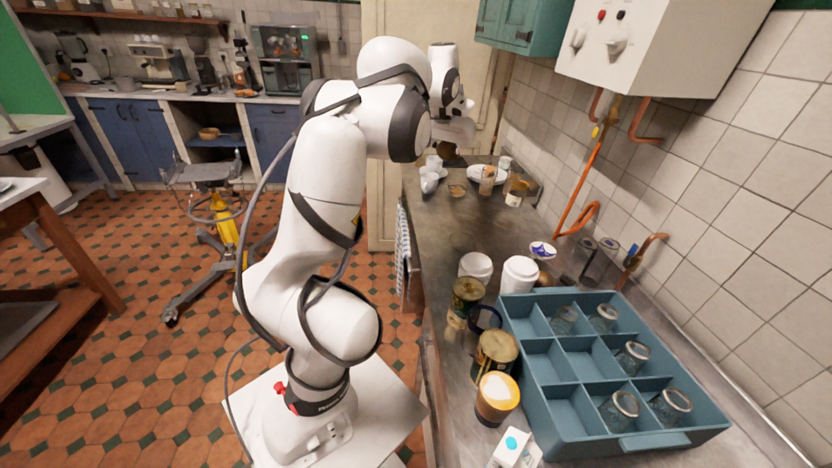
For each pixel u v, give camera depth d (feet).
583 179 3.135
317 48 9.261
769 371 1.976
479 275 2.555
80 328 5.696
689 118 2.455
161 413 4.613
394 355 5.617
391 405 2.305
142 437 4.348
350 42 9.561
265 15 8.959
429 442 3.792
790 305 1.872
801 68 1.811
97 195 9.458
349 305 1.456
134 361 5.243
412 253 5.448
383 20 4.984
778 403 1.934
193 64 9.508
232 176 5.674
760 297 2.018
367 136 1.482
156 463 4.115
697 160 2.399
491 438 1.935
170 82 8.624
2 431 4.310
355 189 1.375
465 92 5.760
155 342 5.553
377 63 1.550
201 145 9.137
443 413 2.976
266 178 1.169
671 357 2.129
